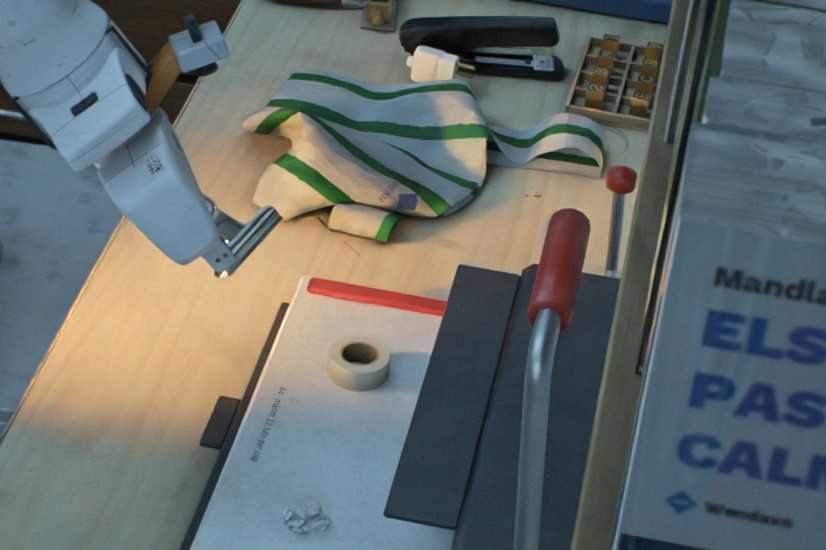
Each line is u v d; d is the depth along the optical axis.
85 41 1.452
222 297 1.795
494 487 1.476
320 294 1.734
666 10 2.253
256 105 2.055
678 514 0.522
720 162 0.496
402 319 1.718
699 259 0.479
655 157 0.858
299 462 1.562
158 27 2.974
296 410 1.611
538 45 2.126
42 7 1.427
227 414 1.632
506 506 1.461
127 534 1.548
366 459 1.572
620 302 0.775
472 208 1.942
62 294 2.042
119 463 1.611
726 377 0.496
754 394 0.498
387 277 1.841
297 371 1.650
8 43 1.432
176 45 1.505
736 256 0.477
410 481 1.473
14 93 1.470
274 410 1.608
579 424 1.541
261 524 1.504
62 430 1.636
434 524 1.442
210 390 1.692
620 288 0.783
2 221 2.132
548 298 1.316
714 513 0.520
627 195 1.984
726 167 0.494
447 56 2.099
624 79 2.136
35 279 2.058
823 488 0.510
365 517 1.520
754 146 0.503
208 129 2.011
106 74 1.455
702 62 0.665
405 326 1.710
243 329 1.761
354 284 1.739
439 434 1.517
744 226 0.475
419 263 1.863
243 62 2.119
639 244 0.806
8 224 2.129
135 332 1.745
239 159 1.973
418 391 1.643
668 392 0.502
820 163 0.500
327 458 1.569
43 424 1.639
